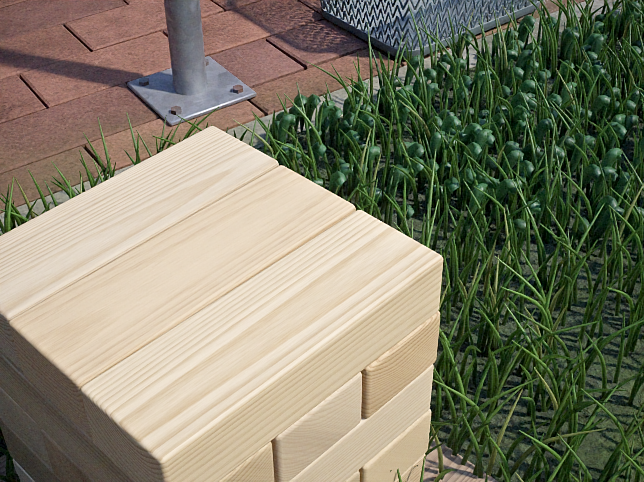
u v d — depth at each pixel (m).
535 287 0.885
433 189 0.974
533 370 0.780
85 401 0.485
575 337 0.850
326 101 1.048
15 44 1.308
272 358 0.498
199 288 0.541
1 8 1.401
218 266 0.556
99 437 0.497
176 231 0.582
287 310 0.526
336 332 0.513
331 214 0.594
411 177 0.953
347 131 1.071
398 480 0.659
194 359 0.498
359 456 0.597
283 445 0.520
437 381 0.690
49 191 0.956
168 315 0.524
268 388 0.485
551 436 0.748
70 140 1.115
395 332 0.558
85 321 0.521
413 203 1.009
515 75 1.121
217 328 0.516
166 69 1.253
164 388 0.482
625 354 0.829
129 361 0.497
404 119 1.089
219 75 1.218
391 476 0.644
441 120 1.036
